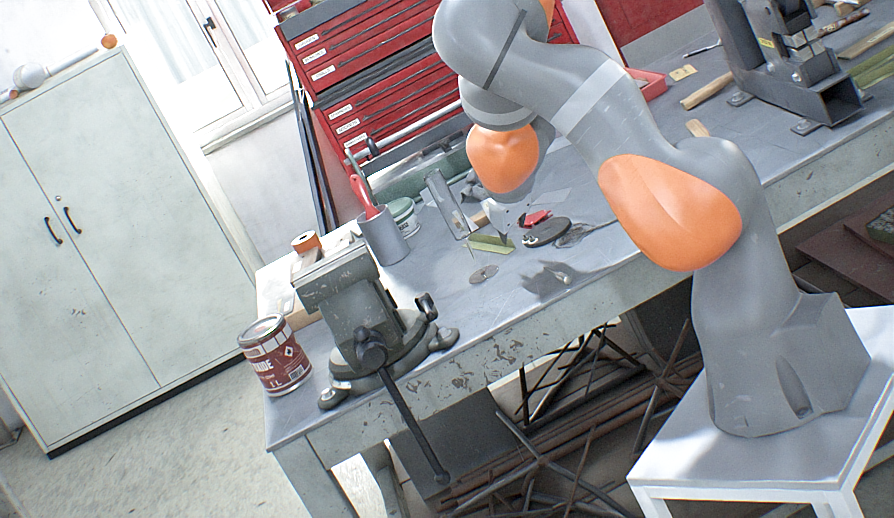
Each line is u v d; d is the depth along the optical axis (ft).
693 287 6.271
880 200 11.157
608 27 20.212
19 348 16.977
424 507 10.132
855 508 5.508
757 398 6.009
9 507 11.304
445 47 6.072
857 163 7.727
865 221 10.802
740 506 8.191
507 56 5.986
